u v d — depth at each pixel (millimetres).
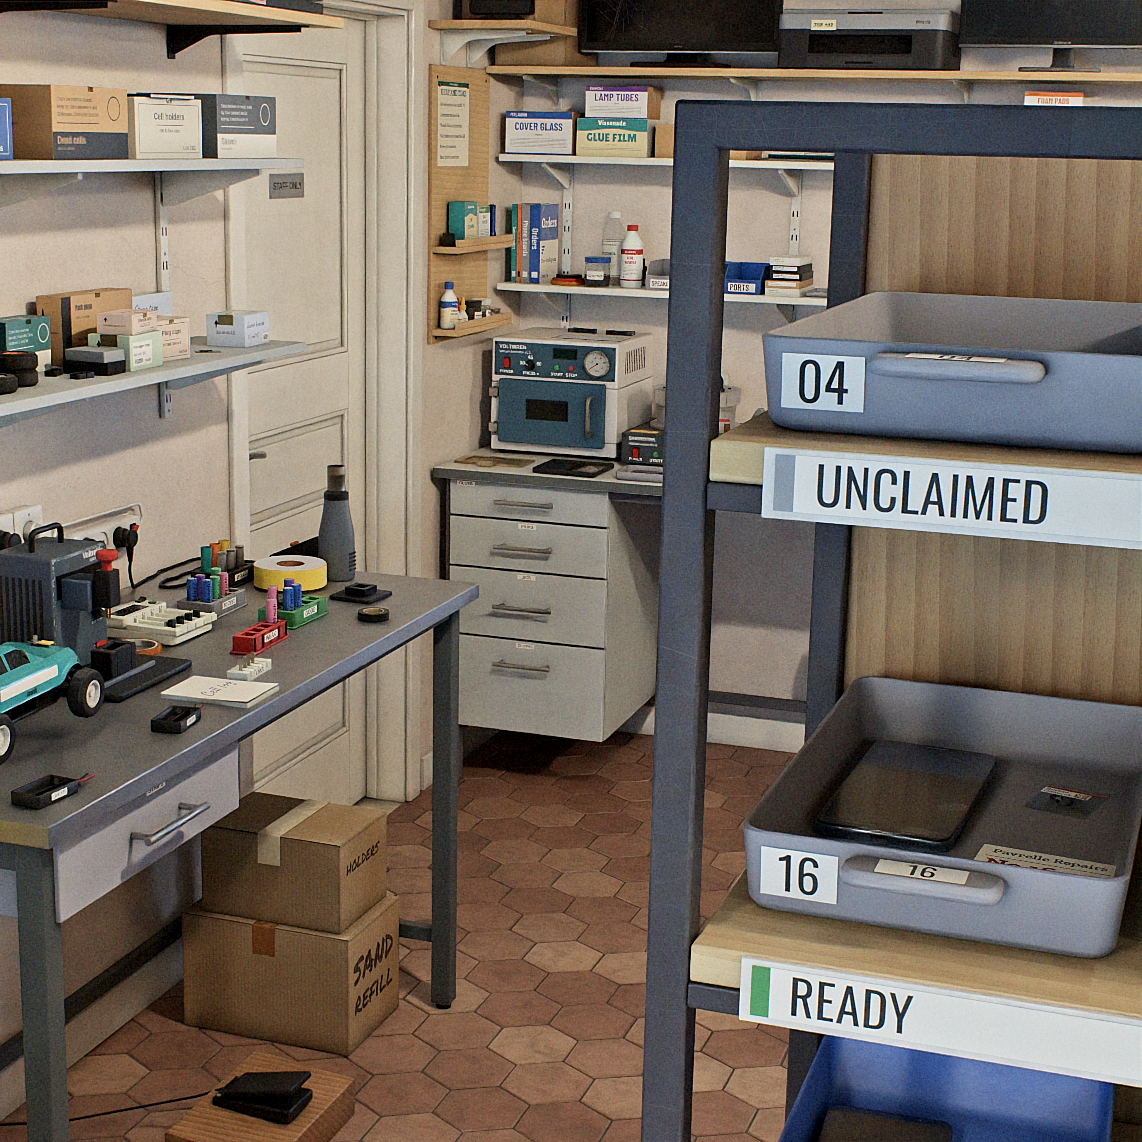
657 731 848
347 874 3657
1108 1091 1145
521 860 4699
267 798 3860
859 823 989
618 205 5419
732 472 814
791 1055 1233
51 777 2527
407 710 5036
